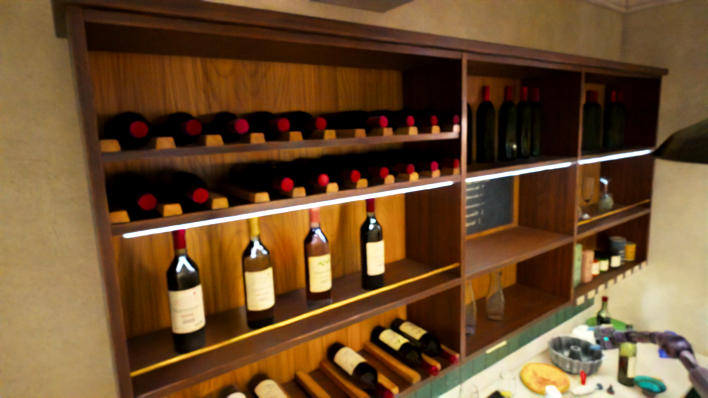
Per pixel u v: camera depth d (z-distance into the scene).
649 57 2.348
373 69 1.370
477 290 1.847
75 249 0.940
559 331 2.331
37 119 0.874
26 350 0.907
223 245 1.132
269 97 1.164
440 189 1.361
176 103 1.022
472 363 1.879
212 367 0.879
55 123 0.893
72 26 0.665
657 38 2.305
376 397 1.209
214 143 0.827
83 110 0.686
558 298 1.833
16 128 0.855
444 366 1.351
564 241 1.717
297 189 0.951
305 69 1.221
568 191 1.755
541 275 1.908
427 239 1.442
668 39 2.265
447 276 1.350
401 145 1.481
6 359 0.888
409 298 1.203
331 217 1.335
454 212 1.322
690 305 2.333
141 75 0.969
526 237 1.768
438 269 1.415
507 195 1.883
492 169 1.373
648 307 2.511
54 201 0.907
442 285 1.284
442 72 1.292
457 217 1.314
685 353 1.343
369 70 1.360
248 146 0.874
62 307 0.938
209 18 0.771
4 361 0.887
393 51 1.067
